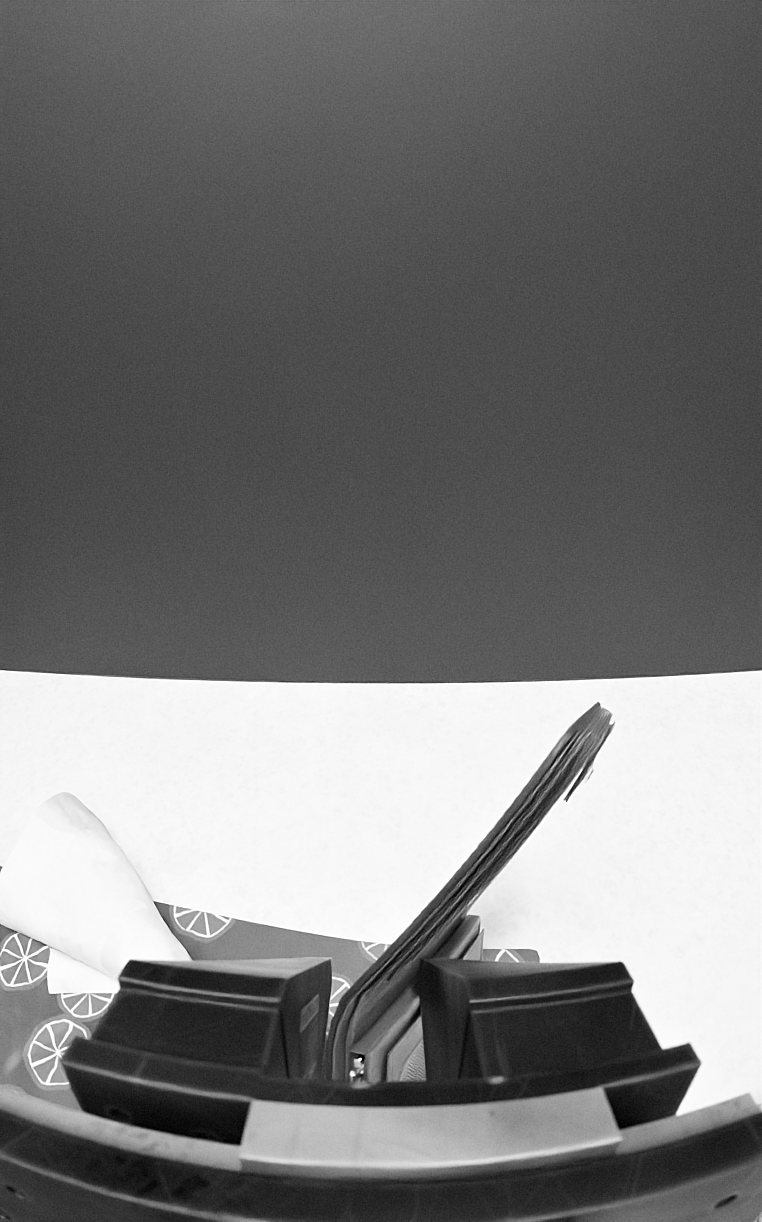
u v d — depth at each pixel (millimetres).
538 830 317
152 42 208
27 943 260
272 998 65
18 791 362
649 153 223
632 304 274
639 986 222
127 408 339
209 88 226
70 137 241
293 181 257
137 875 283
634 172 231
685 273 258
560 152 232
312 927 277
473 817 331
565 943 252
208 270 288
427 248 273
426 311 293
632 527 352
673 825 302
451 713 411
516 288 279
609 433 319
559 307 282
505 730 391
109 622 440
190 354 318
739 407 296
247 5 196
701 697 392
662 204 238
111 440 353
